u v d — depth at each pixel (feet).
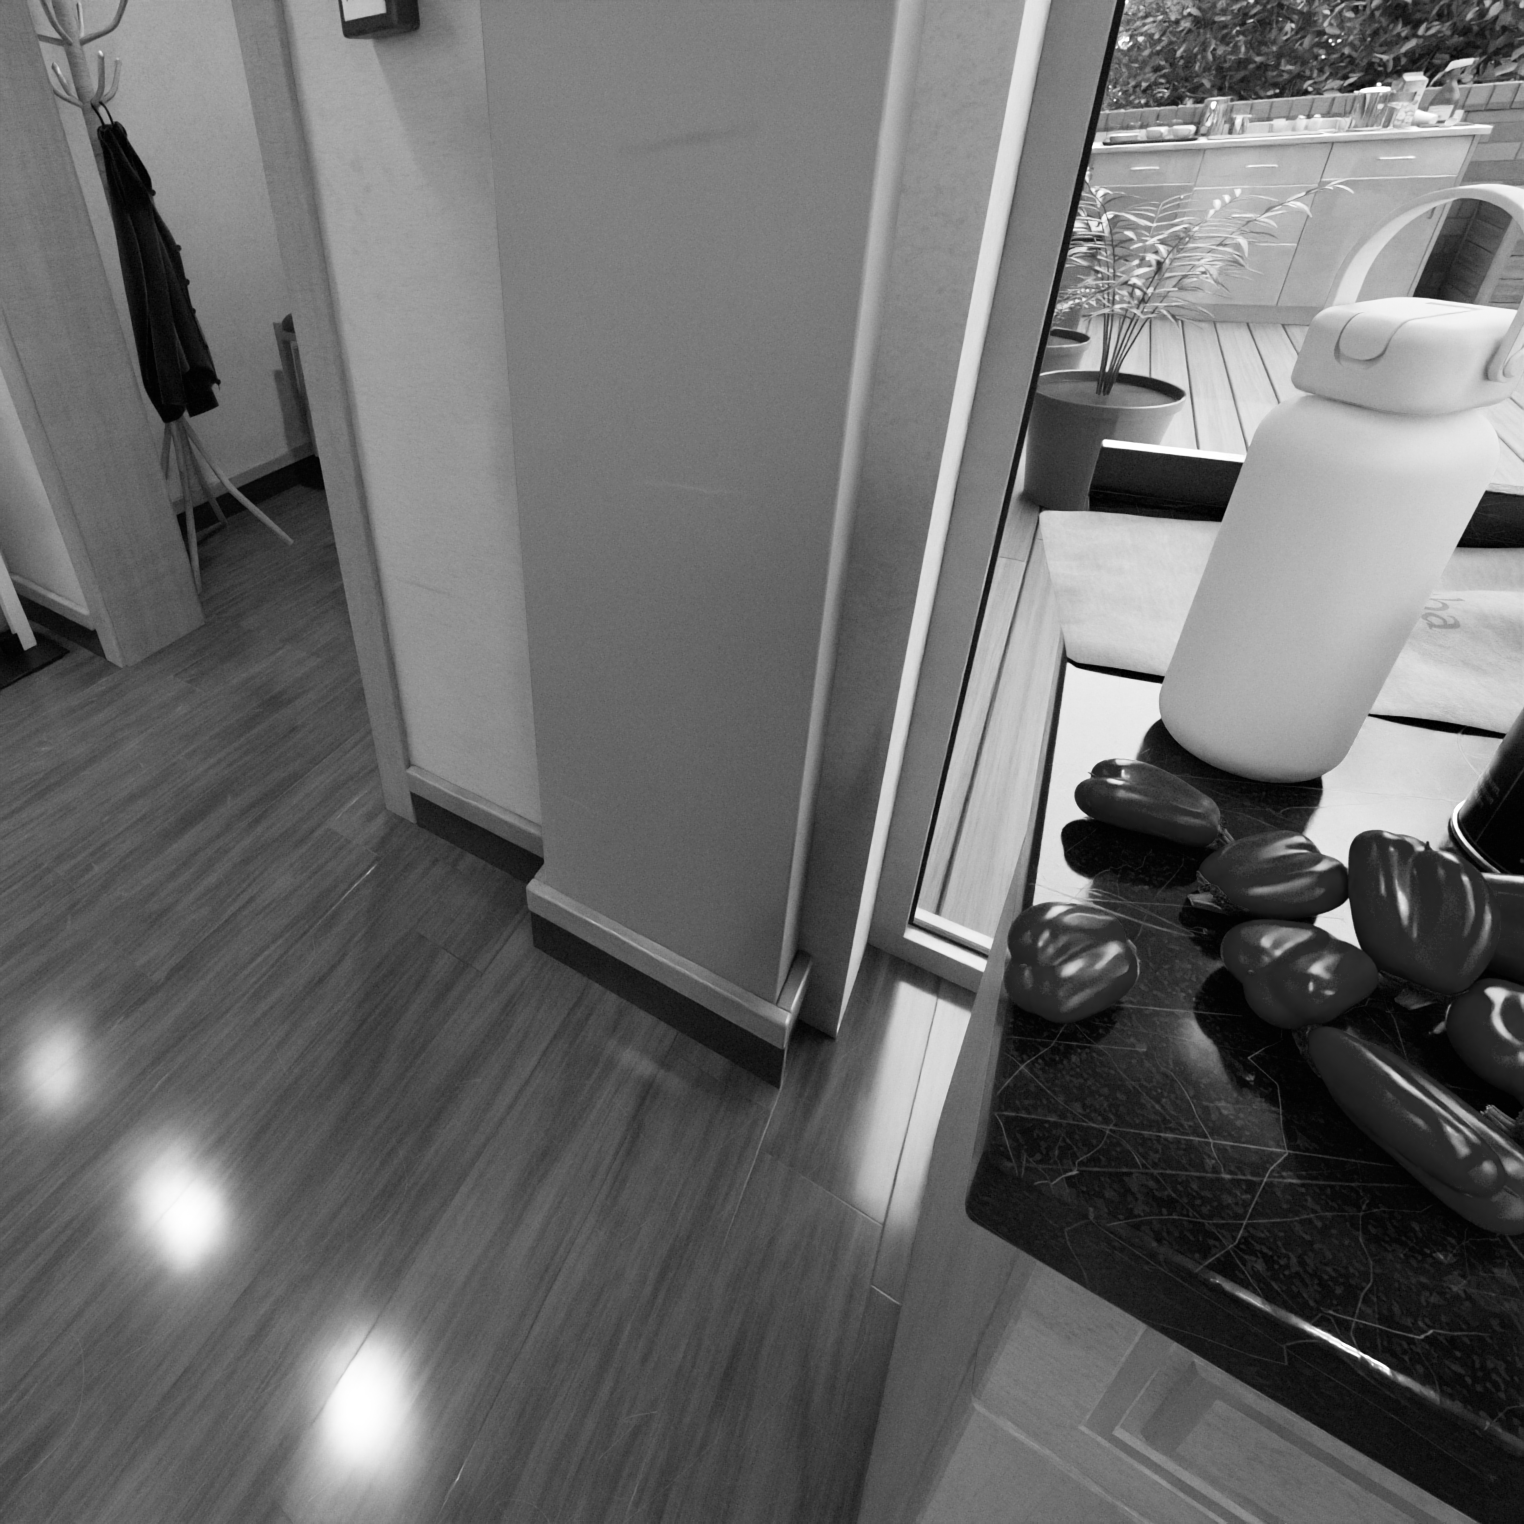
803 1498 2.602
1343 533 1.087
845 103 2.007
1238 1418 0.920
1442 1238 0.774
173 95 8.534
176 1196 3.509
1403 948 0.952
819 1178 3.378
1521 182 13.050
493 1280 3.163
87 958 4.610
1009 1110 0.902
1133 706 1.470
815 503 2.485
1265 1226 0.793
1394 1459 0.722
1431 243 12.689
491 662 4.241
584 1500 2.636
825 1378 2.844
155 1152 3.672
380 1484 2.704
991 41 2.043
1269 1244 0.781
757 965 3.512
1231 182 13.716
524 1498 2.650
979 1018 2.744
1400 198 12.684
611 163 2.421
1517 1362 0.697
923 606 3.013
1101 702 1.486
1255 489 1.172
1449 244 13.763
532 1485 2.675
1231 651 1.237
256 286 9.861
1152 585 1.786
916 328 2.413
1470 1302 0.733
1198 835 1.148
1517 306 12.312
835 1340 2.930
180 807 5.637
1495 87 12.801
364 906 4.776
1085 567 1.897
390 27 2.875
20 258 5.861
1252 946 0.963
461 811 4.869
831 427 2.359
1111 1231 0.806
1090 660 1.579
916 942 4.113
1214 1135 0.865
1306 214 13.354
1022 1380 1.112
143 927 4.768
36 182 5.844
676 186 2.335
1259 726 1.236
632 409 2.730
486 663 4.269
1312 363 1.099
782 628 2.738
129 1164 3.637
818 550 2.543
